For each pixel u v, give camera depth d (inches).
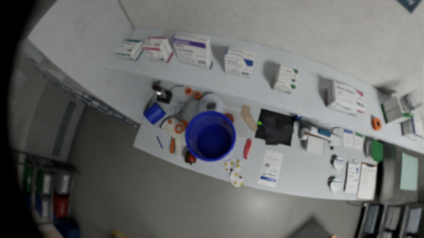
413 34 10.50
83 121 72.88
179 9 21.55
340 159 36.88
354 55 20.21
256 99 21.58
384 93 23.93
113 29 21.37
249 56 18.83
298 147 39.76
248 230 59.40
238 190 66.61
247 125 41.40
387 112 20.74
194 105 42.82
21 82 20.87
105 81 23.94
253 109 43.17
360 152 39.51
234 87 22.11
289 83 19.71
